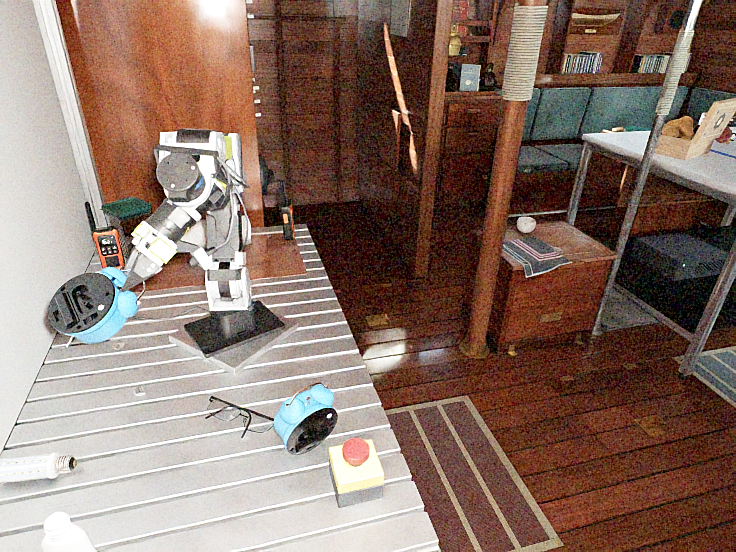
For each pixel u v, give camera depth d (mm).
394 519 700
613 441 1867
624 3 4016
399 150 2978
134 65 1349
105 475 749
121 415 857
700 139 2138
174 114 1435
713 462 1792
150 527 677
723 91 4086
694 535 1538
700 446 1857
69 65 1233
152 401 893
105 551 646
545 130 4115
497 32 3821
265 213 3772
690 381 2185
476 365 2240
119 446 798
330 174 3957
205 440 814
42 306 1001
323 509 709
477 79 3488
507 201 1938
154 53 1348
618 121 4257
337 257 3153
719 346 2422
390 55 2950
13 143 951
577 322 2378
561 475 1723
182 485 737
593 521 1571
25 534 664
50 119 1167
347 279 2913
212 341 1007
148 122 1426
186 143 723
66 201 1215
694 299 2362
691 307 2296
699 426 1948
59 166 1193
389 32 2892
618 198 3083
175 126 1451
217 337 1019
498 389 2103
